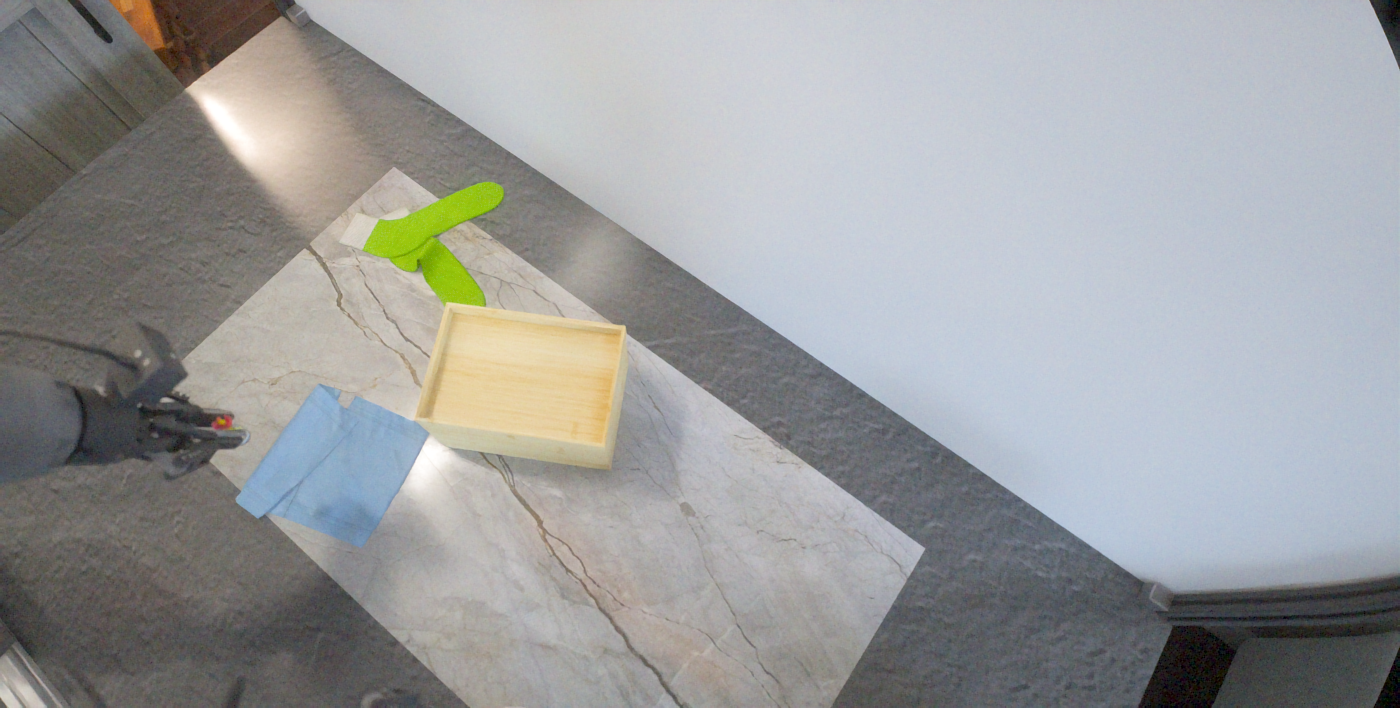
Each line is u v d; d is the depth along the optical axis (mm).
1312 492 595
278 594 907
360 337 1049
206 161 1175
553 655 881
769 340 1054
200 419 726
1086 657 884
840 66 576
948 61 506
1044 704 863
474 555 928
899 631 896
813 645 888
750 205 832
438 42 1030
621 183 1007
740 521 948
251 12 2488
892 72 546
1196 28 383
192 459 658
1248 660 1484
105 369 1027
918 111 560
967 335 752
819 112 634
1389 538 568
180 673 869
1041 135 503
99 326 1054
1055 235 567
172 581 912
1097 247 548
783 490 965
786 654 884
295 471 965
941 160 584
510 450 940
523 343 910
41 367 1028
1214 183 446
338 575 916
